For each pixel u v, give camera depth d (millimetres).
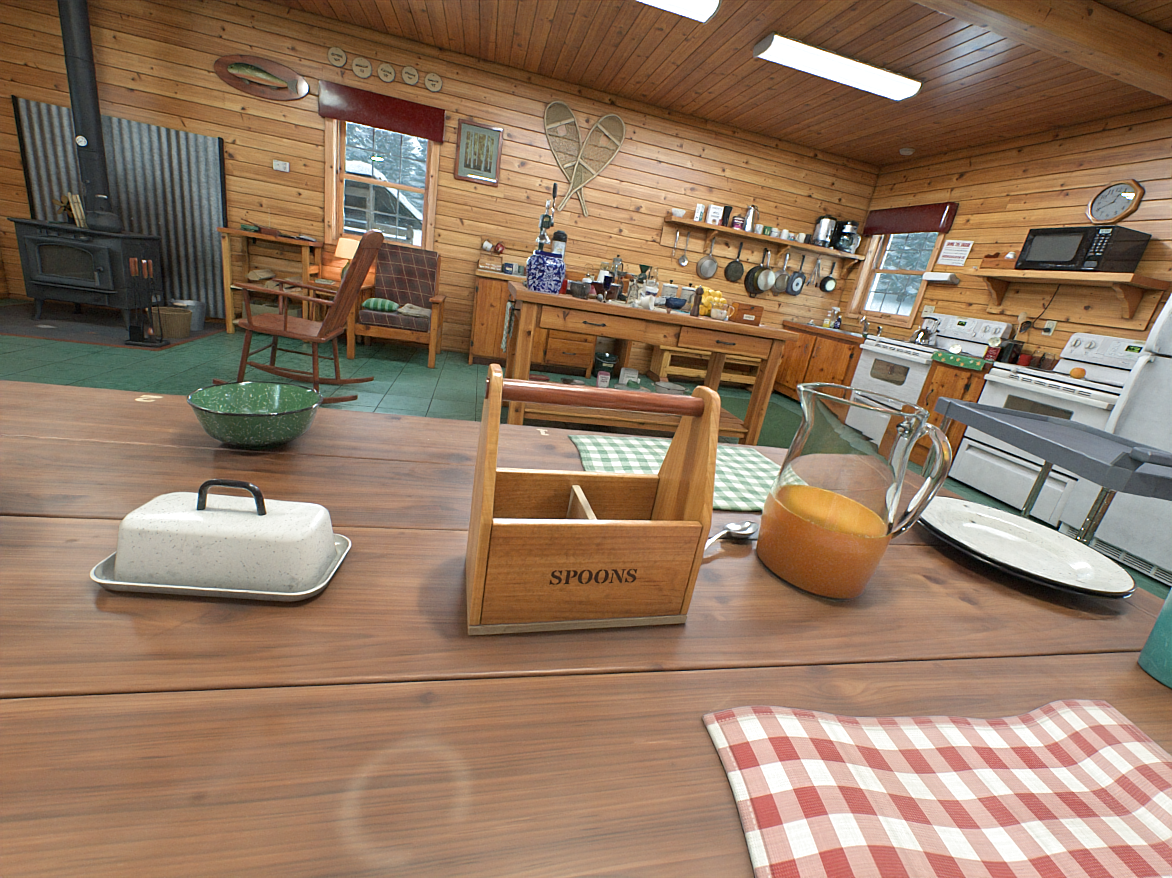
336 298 2809
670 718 350
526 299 2633
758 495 771
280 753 283
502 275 4460
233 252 4460
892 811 308
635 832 274
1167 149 3164
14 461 523
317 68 4157
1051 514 3016
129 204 4160
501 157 4661
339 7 3823
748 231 5250
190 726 289
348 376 3656
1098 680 471
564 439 877
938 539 728
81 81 3515
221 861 232
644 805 289
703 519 419
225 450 626
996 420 1436
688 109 4718
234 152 4224
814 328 5278
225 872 228
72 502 473
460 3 3439
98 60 3857
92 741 273
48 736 271
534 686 357
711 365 3845
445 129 4493
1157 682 484
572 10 3271
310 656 349
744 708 364
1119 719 419
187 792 257
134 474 538
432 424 839
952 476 3646
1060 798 336
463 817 267
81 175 3689
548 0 3200
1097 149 3533
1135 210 3292
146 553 377
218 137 4134
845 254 5484
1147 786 359
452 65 4347
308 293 4347
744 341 3024
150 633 346
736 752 328
